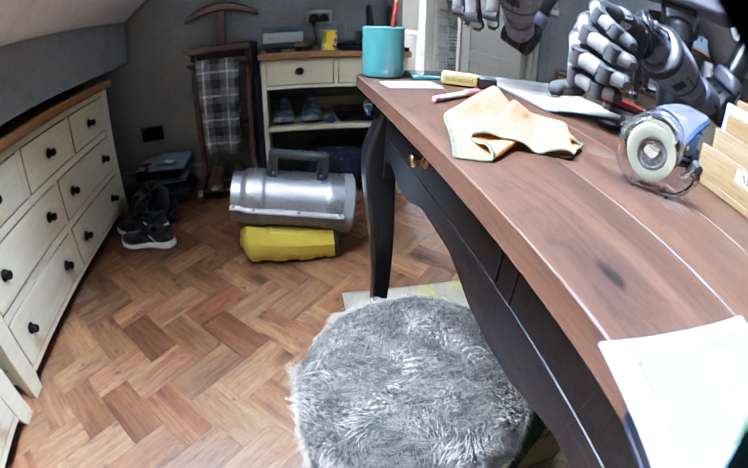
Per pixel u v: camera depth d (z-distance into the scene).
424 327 0.721
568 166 0.344
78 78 1.327
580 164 0.352
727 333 0.108
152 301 1.393
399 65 0.701
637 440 0.100
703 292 0.175
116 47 1.693
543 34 2.160
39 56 0.980
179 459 0.855
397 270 1.592
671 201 0.291
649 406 0.092
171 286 1.476
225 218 1.944
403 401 0.585
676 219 0.259
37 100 1.024
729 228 0.250
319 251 1.609
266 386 1.098
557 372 0.265
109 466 0.787
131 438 0.882
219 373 1.127
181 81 2.030
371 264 0.960
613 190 0.301
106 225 1.696
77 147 1.383
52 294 1.145
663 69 0.572
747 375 0.086
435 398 0.583
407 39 5.104
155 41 1.865
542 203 0.271
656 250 0.217
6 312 0.842
